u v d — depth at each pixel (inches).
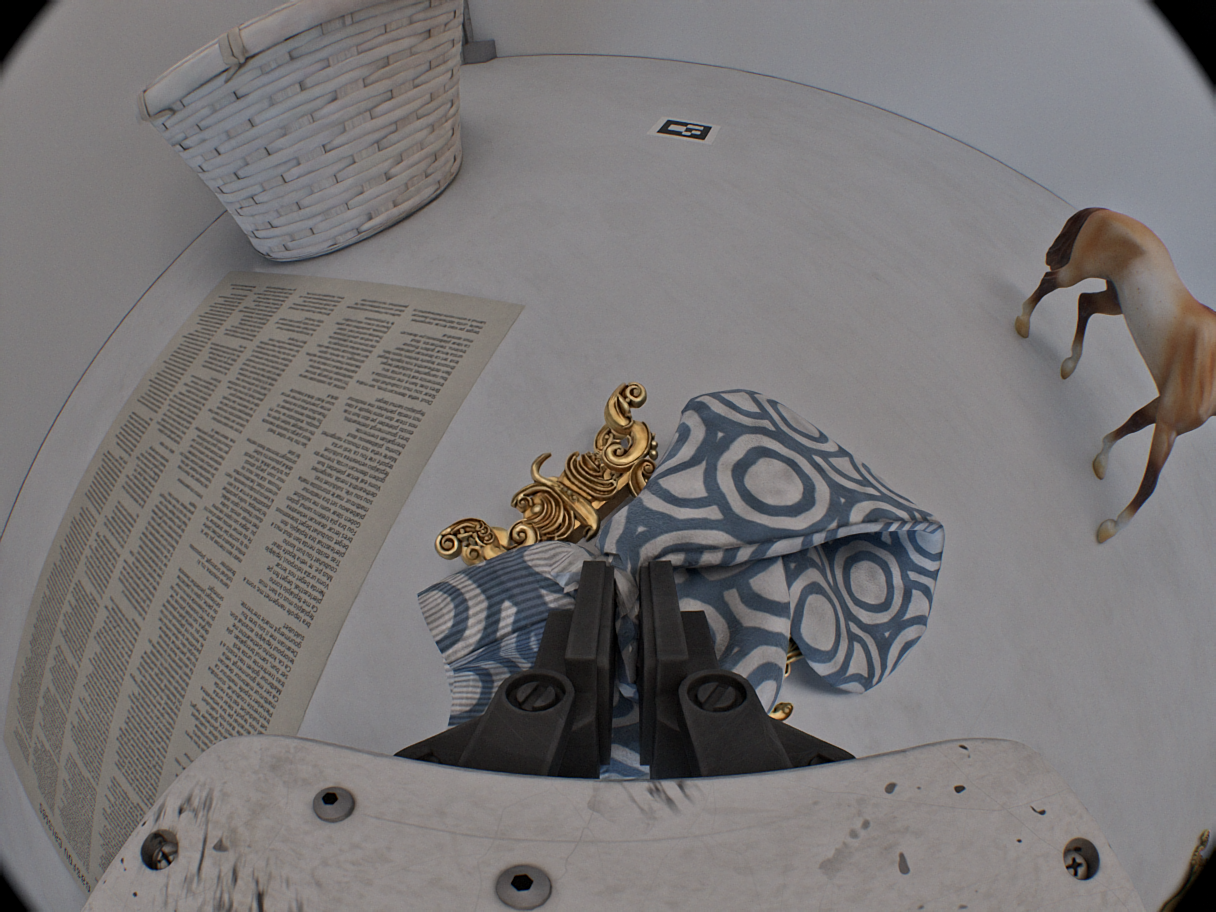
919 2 11.08
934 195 12.22
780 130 14.08
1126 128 8.40
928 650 5.51
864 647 5.29
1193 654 3.97
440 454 7.40
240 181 7.69
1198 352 2.94
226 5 7.70
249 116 6.06
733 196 11.12
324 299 9.66
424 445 7.48
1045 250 11.29
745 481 4.86
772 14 15.52
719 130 13.74
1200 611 4.39
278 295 10.01
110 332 10.66
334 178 8.72
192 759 4.72
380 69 7.02
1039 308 9.37
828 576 5.65
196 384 8.69
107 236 8.96
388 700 5.53
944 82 14.31
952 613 5.73
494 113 15.39
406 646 5.91
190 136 5.93
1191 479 6.26
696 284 9.20
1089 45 6.37
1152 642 4.57
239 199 8.29
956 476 6.86
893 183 12.32
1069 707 4.54
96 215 8.06
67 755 3.98
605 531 4.71
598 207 10.83
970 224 11.40
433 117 9.42
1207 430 7.12
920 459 7.06
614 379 8.00
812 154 13.00
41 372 7.84
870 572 5.94
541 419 7.65
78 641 5.41
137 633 5.70
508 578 4.69
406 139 9.16
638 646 4.33
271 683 5.53
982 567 6.02
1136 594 5.19
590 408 7.72
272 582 6.33
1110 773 3.58
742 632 4.38
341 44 5.82
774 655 4.12
